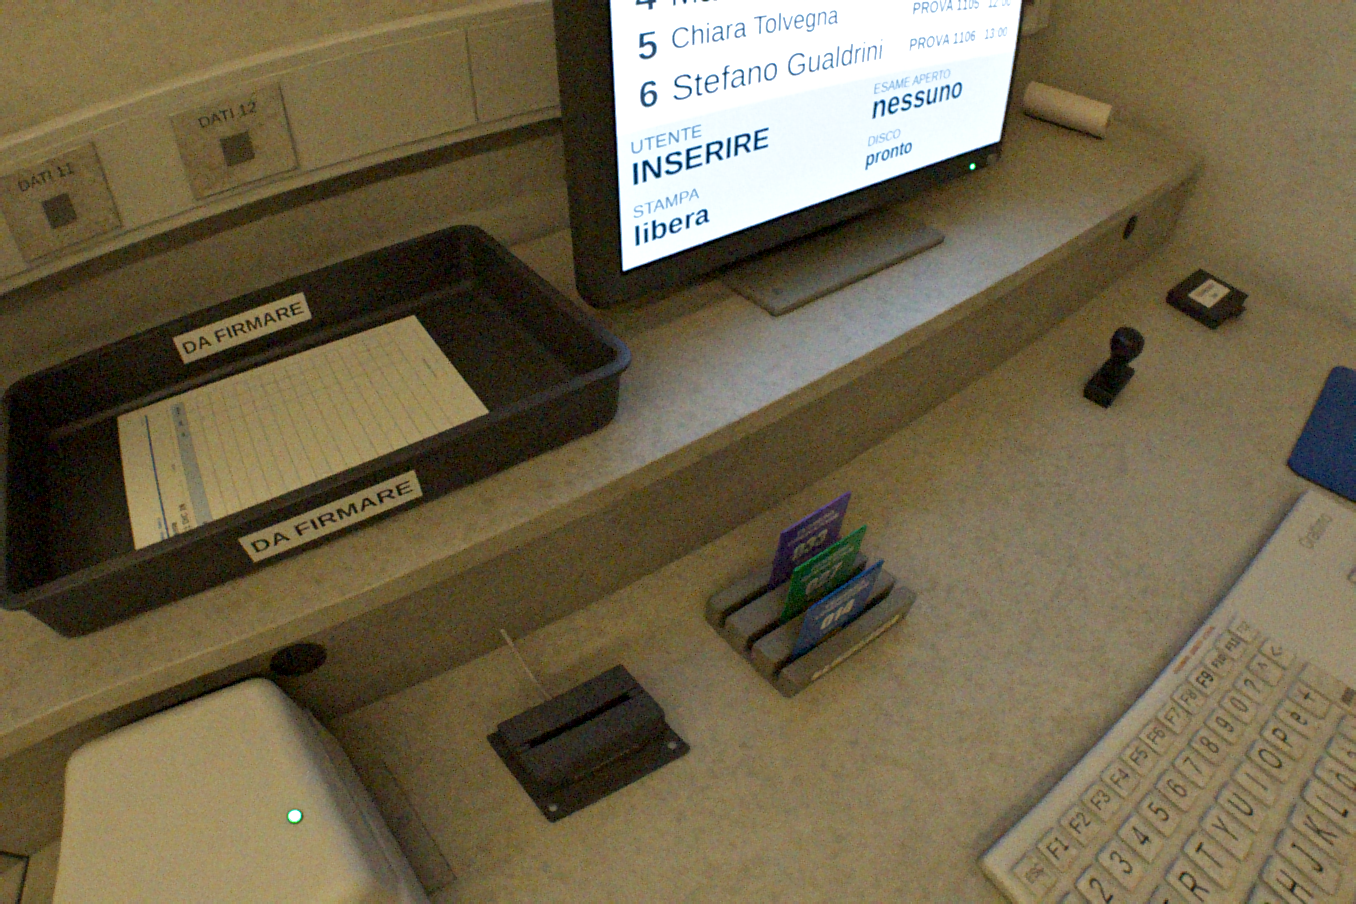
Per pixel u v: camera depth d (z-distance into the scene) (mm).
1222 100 728
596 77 360
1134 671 381
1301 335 656
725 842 326
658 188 418
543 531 378
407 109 488
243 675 332
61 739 284
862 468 560
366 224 547
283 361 471
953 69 510
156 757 265
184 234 470
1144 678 376
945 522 508
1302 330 663
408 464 349
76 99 381
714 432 414
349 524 350
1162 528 474
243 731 281
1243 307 680
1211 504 485
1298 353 630
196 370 457
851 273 526
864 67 457
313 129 459
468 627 411
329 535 347
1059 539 481
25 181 361
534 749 337
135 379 434
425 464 355
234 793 255
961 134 557
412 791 355
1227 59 702
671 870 314
